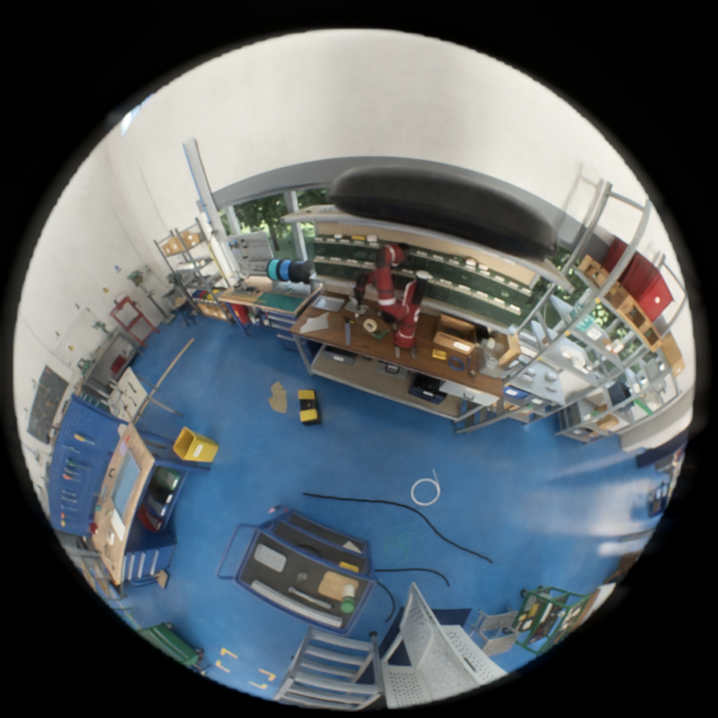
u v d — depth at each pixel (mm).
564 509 1091
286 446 1863
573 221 474
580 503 1036
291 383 2305
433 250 1155
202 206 1279
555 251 457
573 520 943
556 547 828
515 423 1885
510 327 1222
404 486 1618
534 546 961
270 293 1961
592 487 1081
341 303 1782
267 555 707
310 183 1059
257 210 3459
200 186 1082
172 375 2401
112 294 1827
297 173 990
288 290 1897
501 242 553
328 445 1878
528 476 1481
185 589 681
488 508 1376
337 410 2101
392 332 1508
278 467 1731
